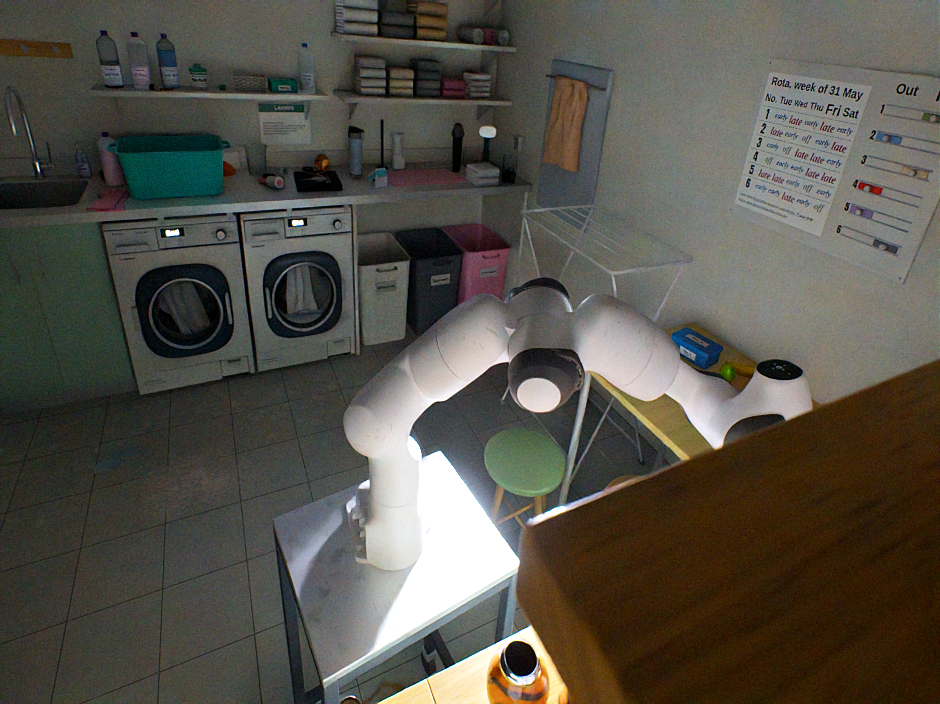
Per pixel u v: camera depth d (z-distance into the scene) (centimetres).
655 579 11.2
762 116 192.8
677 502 13.1
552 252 329.4
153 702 161.8
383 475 101.7
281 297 336.6
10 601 184.0
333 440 265.3
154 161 247.5
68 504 219.9
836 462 14.9
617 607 10.6
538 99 323.0
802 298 189.4
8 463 235.5
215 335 279.6
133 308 257.7
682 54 223.4
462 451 266.5
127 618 182.5
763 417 86.0
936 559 12.3
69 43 256.0
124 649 173.9
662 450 252.7
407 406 95.4
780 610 10.8
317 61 310.7
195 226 258.2
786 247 192.5
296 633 133.0
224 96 275.1
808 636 10.4
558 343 78.7
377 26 304.7
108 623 180.5
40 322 245.8
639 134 251.1
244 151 311.3
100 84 265.9
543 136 317.9
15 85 254.1
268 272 279.9
